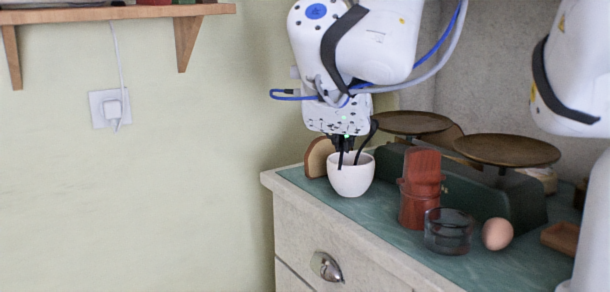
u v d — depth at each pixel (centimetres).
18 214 105.3
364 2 56.1
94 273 117.4
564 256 70.9
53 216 109.2
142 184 117.9
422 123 96.9
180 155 121.1
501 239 70.9
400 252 73.4
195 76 117.9
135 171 116.2
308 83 62.9
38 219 107.7
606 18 39.3
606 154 54.3
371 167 89.4
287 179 101.3
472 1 109.0
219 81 121.4
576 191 85.0
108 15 86.2
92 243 115.3
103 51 105.8
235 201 132.7
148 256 123.6
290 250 104.9
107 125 109.5
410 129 93.1
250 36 122.7
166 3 94.3
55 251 111.3
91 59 105.0
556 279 65.5
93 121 107.8
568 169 96.8
